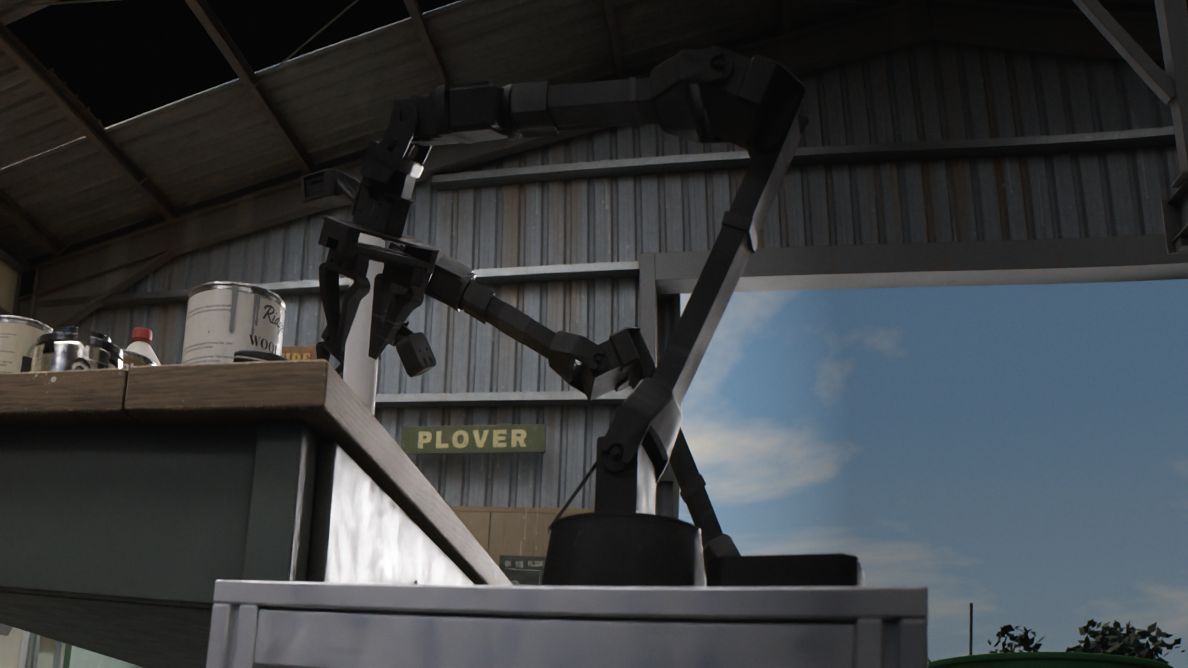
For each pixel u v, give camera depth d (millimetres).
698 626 596
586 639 641
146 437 1088
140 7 7985
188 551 1036
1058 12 6483
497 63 8474
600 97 925
